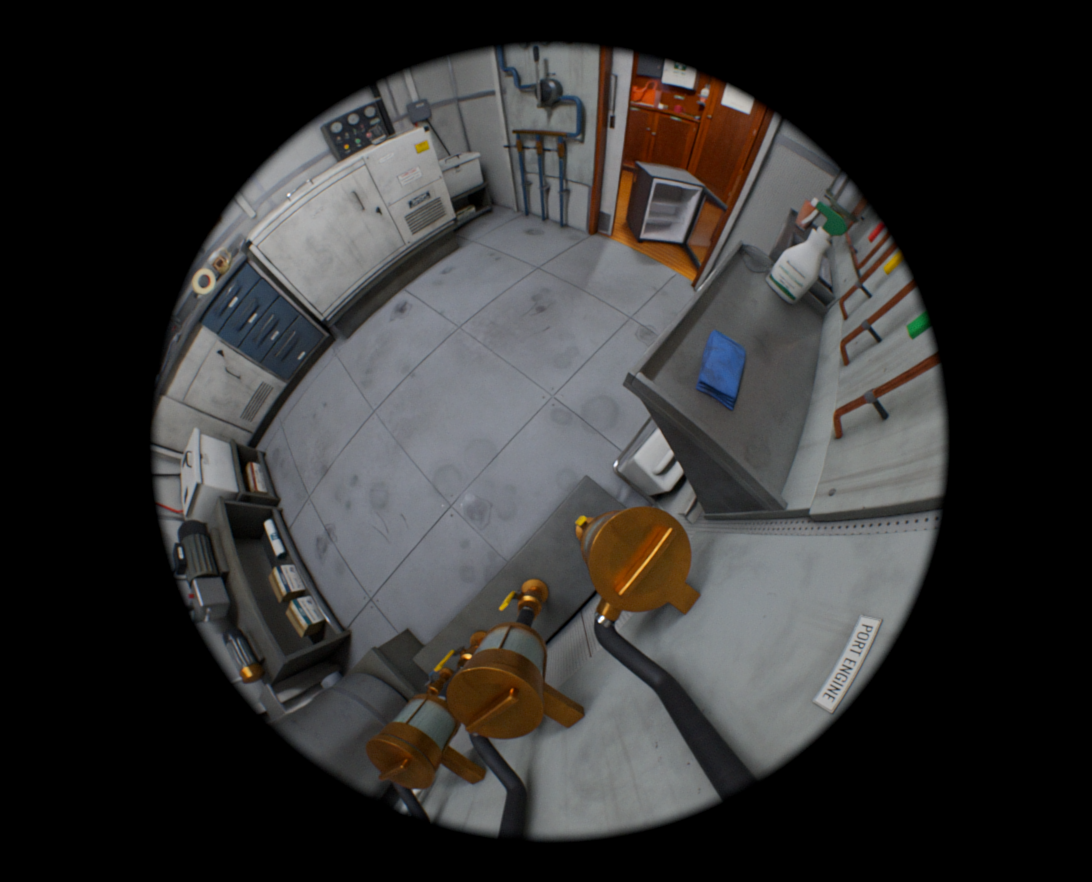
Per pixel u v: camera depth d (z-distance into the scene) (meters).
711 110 0.855
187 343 0.442
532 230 1.578
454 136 1.100
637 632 0.368
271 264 0.625
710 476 0.369
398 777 0.150
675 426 0.341
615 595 0.251
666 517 0.273
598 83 0.503
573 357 1.207
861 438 0.176
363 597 0.905
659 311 1.285
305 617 0.713
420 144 0.724
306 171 0.611
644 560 0.244
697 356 0.360
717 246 0.993
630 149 1.733
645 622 0.375
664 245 1.495
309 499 1.050
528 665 0.263
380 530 1.001
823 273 0.408
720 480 0.354
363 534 0.995
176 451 0.549
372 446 1.121
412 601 0.907
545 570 0.760
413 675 0.652
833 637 0.092
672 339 0.370
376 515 1.021
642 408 1.117
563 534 0.792
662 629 0.320
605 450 1.069
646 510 0.277
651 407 0.351
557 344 1.233
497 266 1.449
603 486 1.027
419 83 0.550
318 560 0.953
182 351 0.429
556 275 1.393
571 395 1.148
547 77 0.539
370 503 1.038
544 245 1.503
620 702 0.241
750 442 0.316
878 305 0.186
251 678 0.296
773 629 0.156
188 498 0.472
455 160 1.124
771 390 0.339
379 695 0.488
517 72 0.523
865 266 0.232
